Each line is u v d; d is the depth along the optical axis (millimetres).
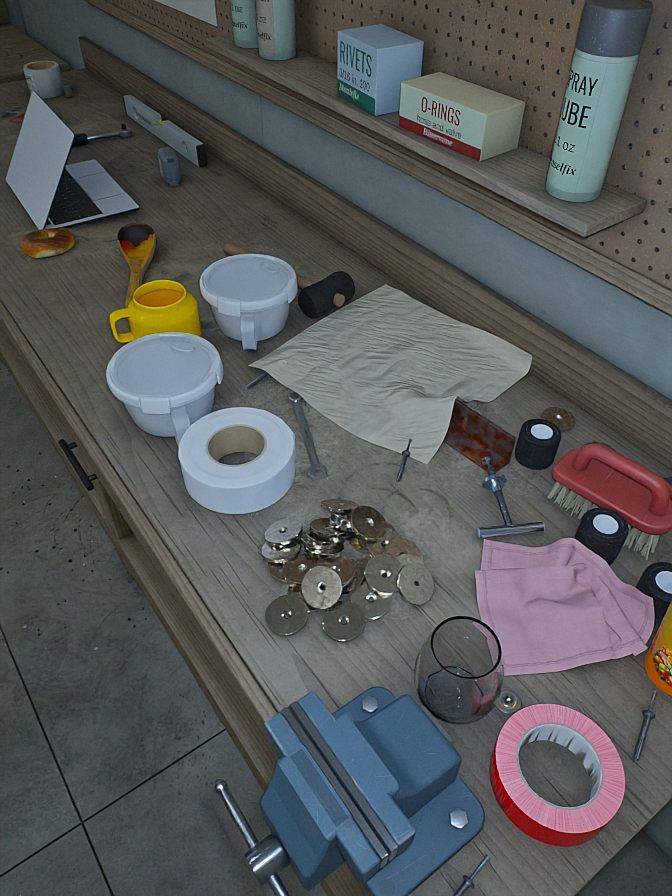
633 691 753
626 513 863
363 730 632
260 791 1513
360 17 1119
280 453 933
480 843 647
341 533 864
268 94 1426
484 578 841
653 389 976
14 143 1829
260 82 1432
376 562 838
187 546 891
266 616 811
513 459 1003
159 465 993
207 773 1540
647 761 700
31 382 2228
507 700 745
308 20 1232
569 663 769
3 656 1740
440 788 649
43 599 1859
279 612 813
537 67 891
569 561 863
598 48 723
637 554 883
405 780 607
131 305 1138
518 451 988
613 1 720
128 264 1365
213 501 916
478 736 718
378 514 891
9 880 1392
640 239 902
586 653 767
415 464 996
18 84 2163
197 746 1583
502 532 893
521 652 784
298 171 1493
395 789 563
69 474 2185
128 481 971
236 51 1268
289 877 1397
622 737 717
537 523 900
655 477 839
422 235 1258
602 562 847
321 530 866
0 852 1427
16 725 1616
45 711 1640
